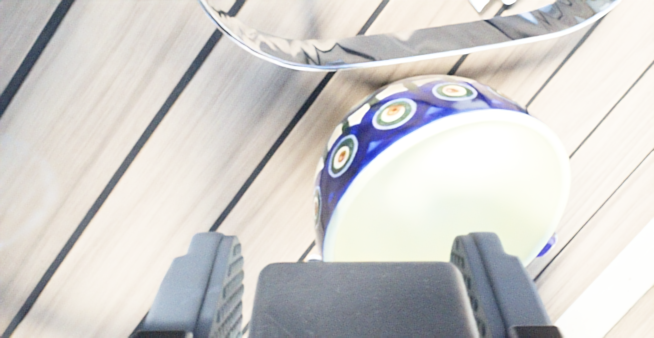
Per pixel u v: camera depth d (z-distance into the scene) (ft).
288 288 0.349
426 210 1.144
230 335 0.544
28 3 0.812
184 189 1.023
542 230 1.048
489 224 1.117
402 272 0.366
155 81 0.920
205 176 1.025
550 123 1.240
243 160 1.035
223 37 0.924
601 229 1.462
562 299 1.542
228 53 0.937
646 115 1.325
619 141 1.335
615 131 1.315
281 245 1.151
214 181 1.035
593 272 1.533
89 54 0.869
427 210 1.144
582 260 1.494
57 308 1.048
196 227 1.066
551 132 0.933
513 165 1.094
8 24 0.815
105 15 0.852
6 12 0.808
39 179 0.930
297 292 0.346
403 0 0.997
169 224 1.045
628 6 1.165
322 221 0.896
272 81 0.985
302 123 1.042
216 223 1.082
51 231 0.978
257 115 1.004
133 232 1.028
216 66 0.940
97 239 1.011
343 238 1.052
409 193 1.138
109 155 0.951
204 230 1.075
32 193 0.937
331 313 0.331
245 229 1.106
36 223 0.963
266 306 0.335
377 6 0.987
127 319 1.109
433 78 0.961
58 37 0.844
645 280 1.581
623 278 1.619
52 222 0.971
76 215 0.979
